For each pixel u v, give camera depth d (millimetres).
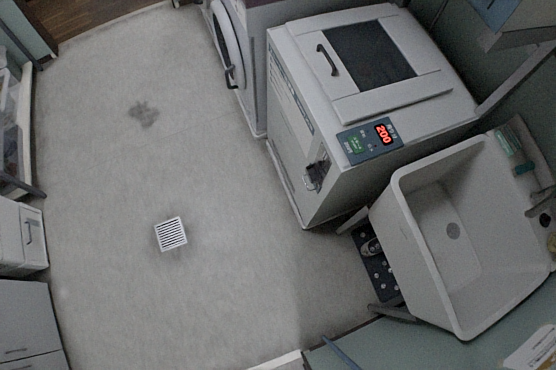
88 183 1593
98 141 1677
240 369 1325
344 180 845
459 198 991
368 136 766
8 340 916
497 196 817
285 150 1295
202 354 1341
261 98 1336
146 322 1377
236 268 1479
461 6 815
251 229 1541
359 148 749
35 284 1256
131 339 1346
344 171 750
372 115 788
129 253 1482
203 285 1447
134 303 1404
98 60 1877
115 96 1778
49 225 1508
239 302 1427
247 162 1653
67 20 2029
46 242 1476
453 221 1017
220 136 1698
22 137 1527
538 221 717
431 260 682
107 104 1759
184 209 1564
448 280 950
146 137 1689
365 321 1408
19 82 1669
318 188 987
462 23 846
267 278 1467
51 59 1890
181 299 1422
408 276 840
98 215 1538
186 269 1469
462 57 915
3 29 1380
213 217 1555
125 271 1452
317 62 827
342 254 1512
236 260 1491
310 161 983
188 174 1624
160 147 1671
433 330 885
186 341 1358
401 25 895
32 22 1543
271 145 1586
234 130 1712
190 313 1402
